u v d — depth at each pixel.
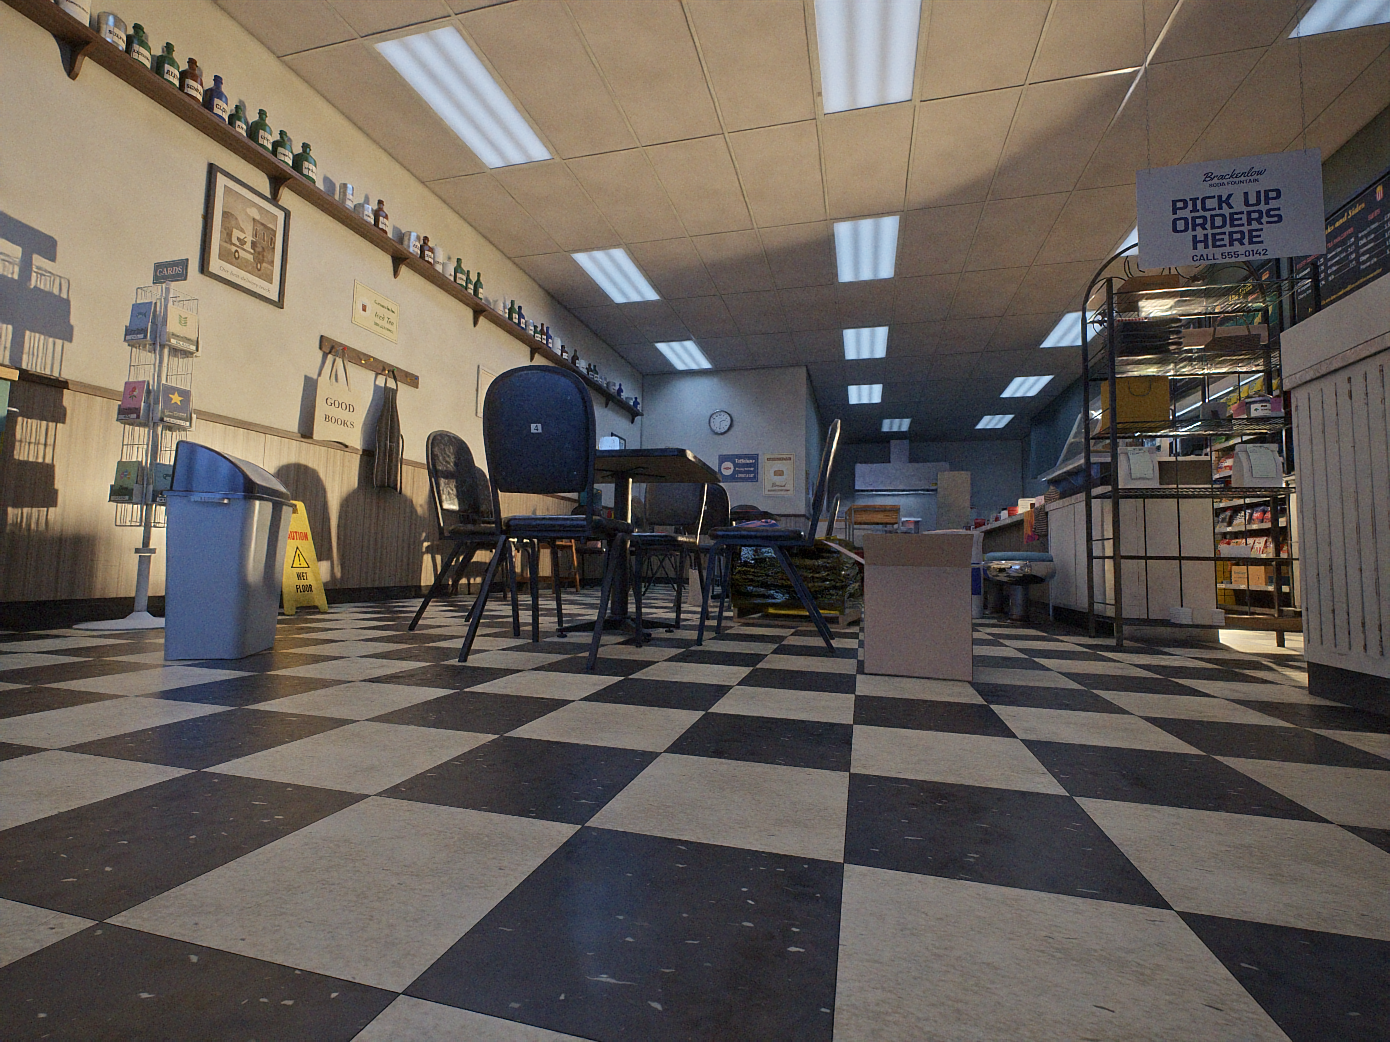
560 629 2.545
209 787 0.838
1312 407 1.670
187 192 3.138
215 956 0.488
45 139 2.594
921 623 1.809
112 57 2.730
